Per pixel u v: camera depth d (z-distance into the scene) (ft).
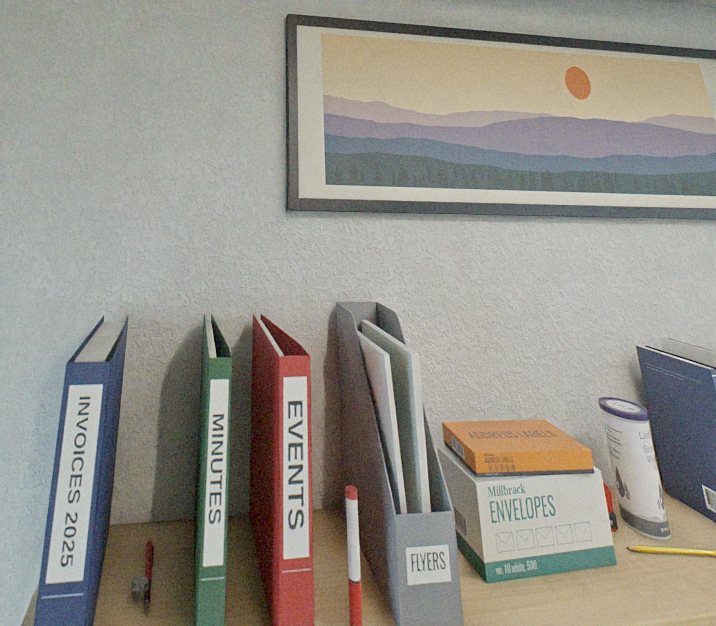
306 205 3.128
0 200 2.919
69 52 3.268
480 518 2.250
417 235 3.271
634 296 3.391
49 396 2.656
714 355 2.873
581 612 2.030
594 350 3.226
